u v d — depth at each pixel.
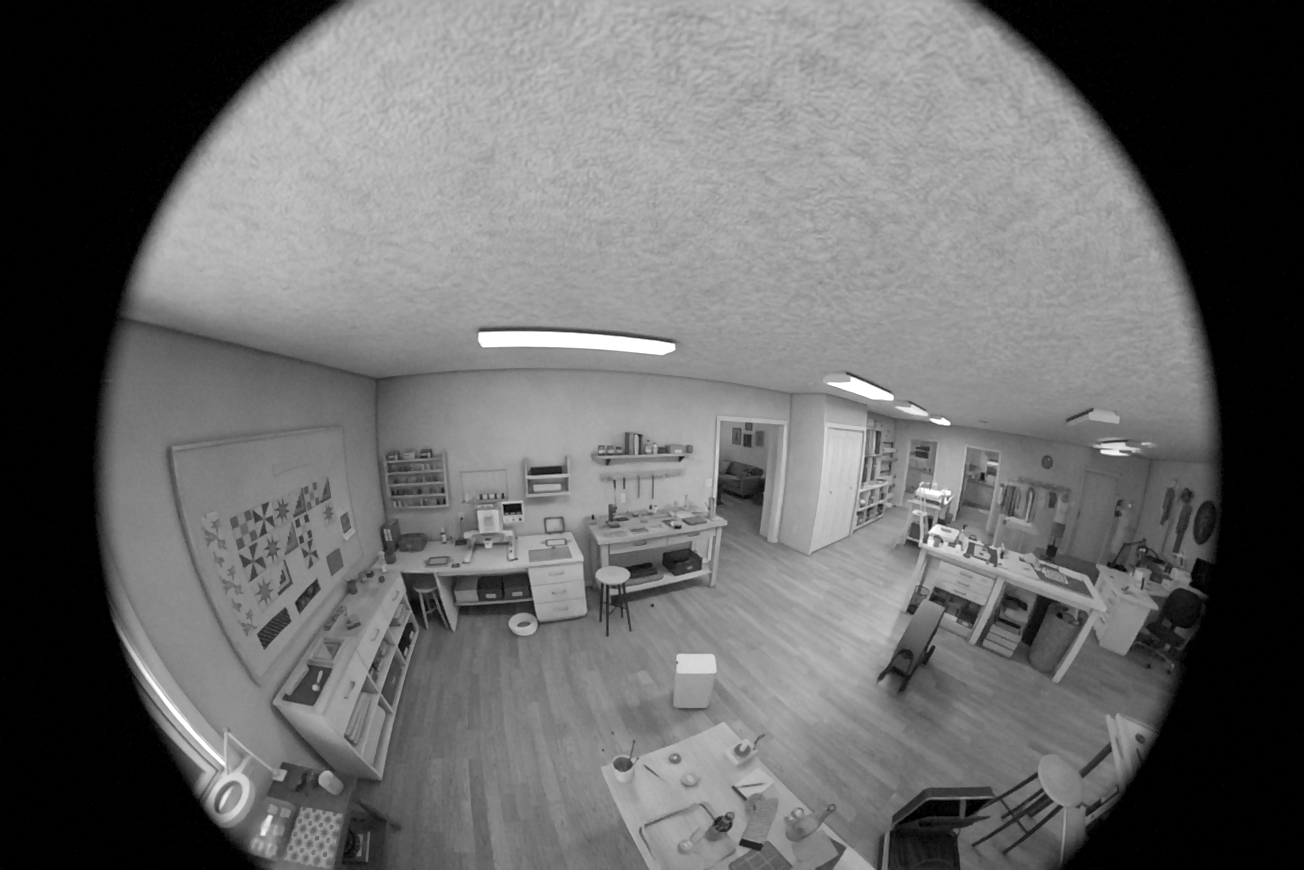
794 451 4.533
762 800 0.556
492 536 2.511
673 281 0.952
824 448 4.011
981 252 0.276
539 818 0.731
